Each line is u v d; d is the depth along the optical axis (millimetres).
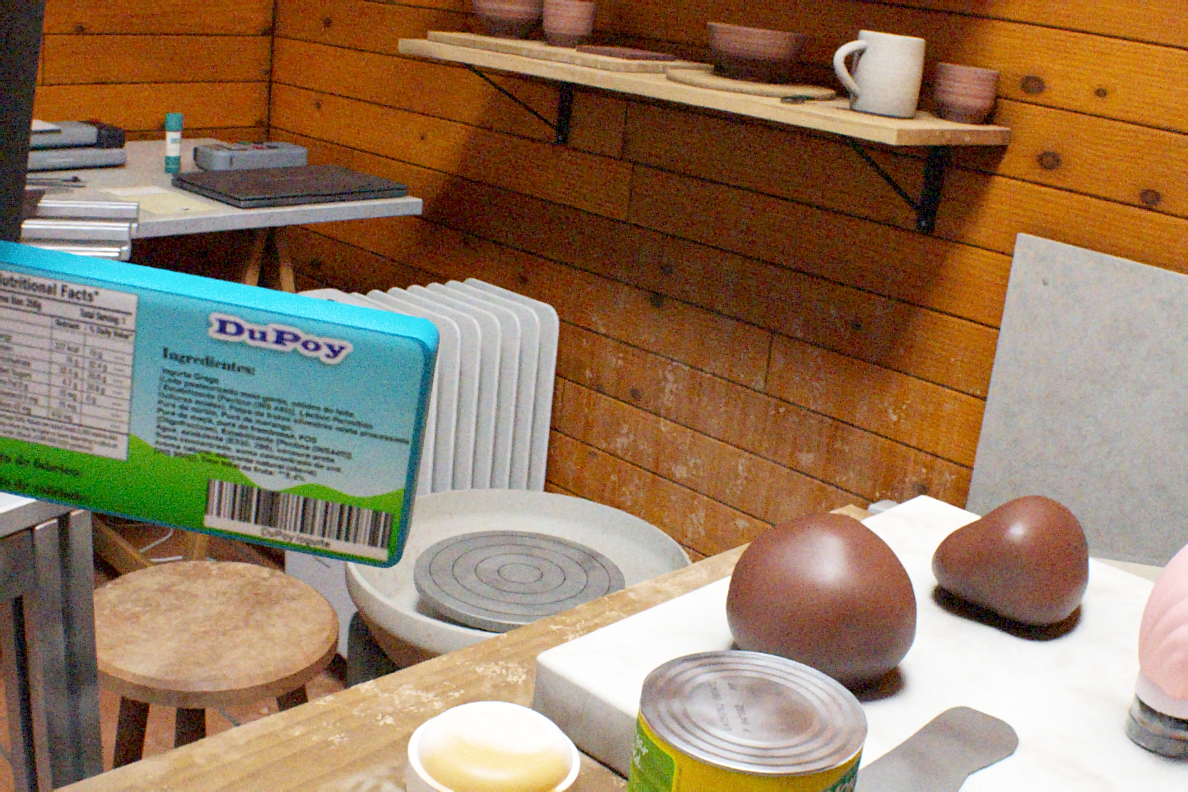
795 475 1917
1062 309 1567
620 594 733
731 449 1994
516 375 2070
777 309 1894
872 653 561
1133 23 1465
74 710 738
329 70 2561
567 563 1800
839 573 559
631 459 2143
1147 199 1490
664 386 2069
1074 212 1557
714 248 1960
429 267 2431
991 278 1650
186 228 1875
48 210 1679
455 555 1786
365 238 2556
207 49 2583
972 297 1673
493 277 2311
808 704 437
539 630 683
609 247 2106
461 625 1776
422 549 1898
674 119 1973
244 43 2639
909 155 1709
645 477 2128
